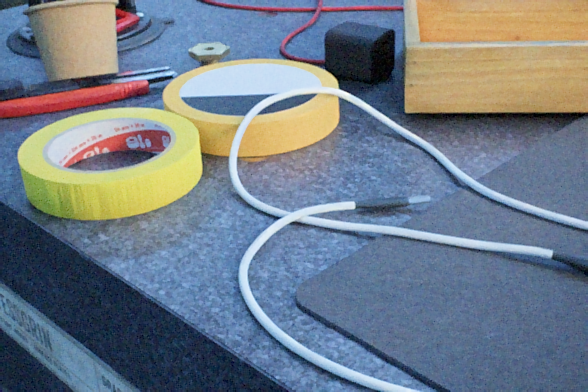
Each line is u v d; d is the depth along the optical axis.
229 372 0.382
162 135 0.546
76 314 0.491
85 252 0.453
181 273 0.431
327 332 0.382
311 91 0.568
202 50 0.709
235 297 0.410
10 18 0.863
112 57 0.658
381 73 0.659
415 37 0.581
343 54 0.656
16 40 0.781
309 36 0.772
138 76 0.666
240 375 0.376
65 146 0.542
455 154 0.540
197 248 0.452
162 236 0.464
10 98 0.626
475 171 0.518
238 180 0.506
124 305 0.438
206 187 0.514
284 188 0.509
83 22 0.635
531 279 0.408
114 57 0.661
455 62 0.564
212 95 0.584
